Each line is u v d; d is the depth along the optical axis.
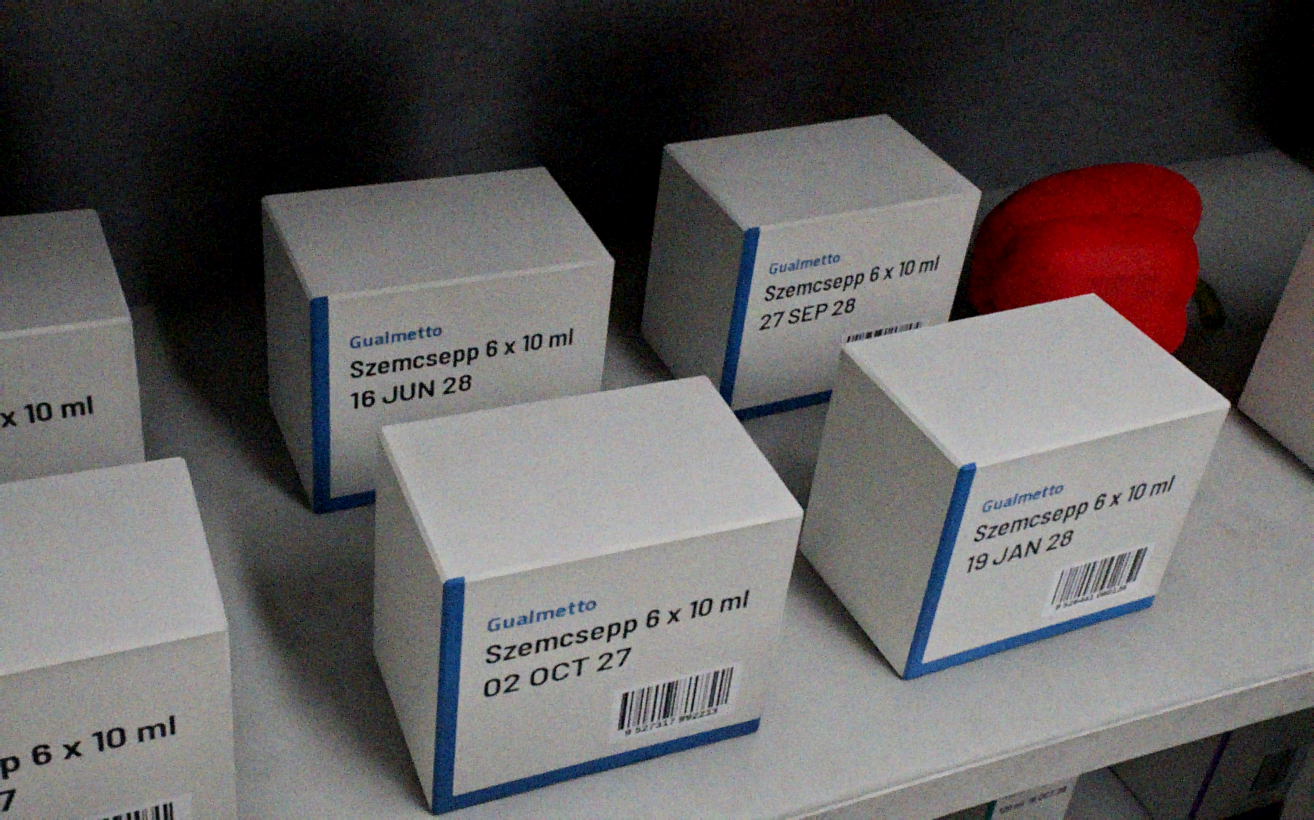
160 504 0.400
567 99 0.643
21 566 0.378
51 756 0.372
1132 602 0.531
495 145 0.641
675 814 0.447
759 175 0.577
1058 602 0.511
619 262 0.682
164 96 0.573
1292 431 0.618
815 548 0.531
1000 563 0.484
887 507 0.487
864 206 0.567
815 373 0.601
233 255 0.621
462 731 0.422
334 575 0.508
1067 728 0.491
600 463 0.432
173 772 0.390
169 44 0.564
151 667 0.368
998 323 0.513
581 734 0.442
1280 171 0.821
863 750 0.474
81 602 0.371
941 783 0.474
